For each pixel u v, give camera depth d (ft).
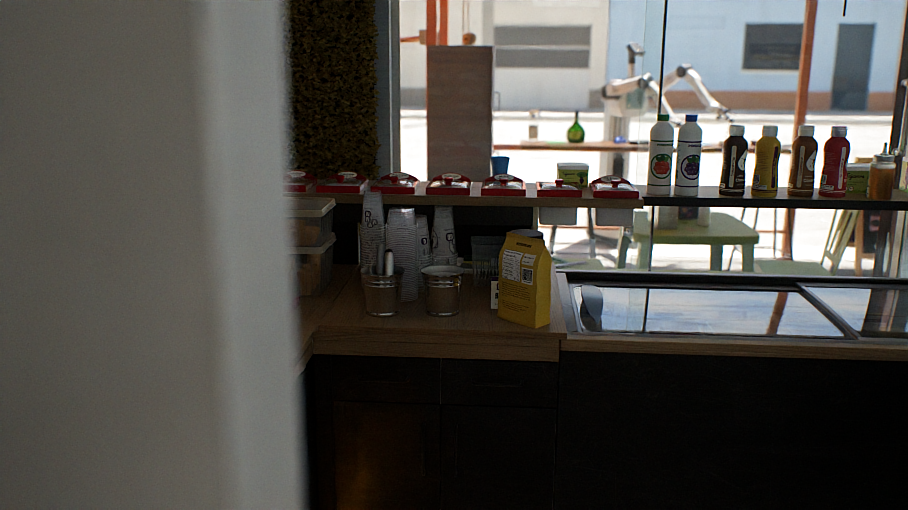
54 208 1.464
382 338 7.768
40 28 1.392
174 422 1.545
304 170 10.783
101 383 1.538
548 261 7.683
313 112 10.571
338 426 8.020
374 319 7.931
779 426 7.690
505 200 9.155
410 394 7.886
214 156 1.438
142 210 1.453
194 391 1.527
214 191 1.442
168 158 1.428
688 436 7.779
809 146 9.126
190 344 1.506
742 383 7.619
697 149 9.155
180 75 1.393
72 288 1.497
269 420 1.809
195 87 1.396
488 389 7.816
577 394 7.762
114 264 1.481
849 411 7.606
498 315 7.998
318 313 8.292
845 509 7.834
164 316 1.497
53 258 1.487
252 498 1.700
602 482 7.953
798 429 7.683
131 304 1.496
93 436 1.565
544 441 7.898
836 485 7.784
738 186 9.225
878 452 7.678
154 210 1.452
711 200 9.172
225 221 1.501
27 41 1.398
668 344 7.577
